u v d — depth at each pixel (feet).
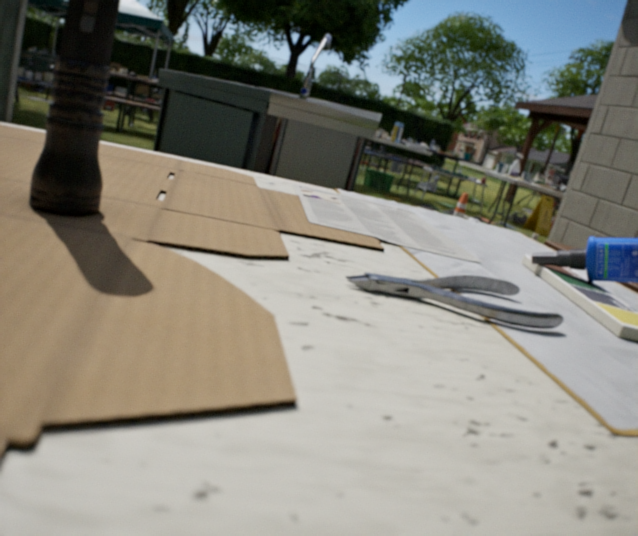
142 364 0.469
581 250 1.349
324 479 0.396
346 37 47.244
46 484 0.313
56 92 0.778
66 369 0.428
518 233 2.232
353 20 45.593
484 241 1.751
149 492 0.335
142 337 0.517
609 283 1.635
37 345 0.448
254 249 0.924
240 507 0.345
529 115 37.809
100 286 0.608
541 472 0.476
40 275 0.589
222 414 0.444
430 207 22.418
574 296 1.207
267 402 0.466
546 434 0.552
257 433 0.432
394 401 0.545
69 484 0.320
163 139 6.676
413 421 0.514
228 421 0.438
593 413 0.627
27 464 0.324
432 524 0.374
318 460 0.418
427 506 0.393
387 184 23.632
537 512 0.414
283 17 45.912
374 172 23.275
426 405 0.553
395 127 22.469
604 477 0.490
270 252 0.932
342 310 0.770
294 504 0.361
